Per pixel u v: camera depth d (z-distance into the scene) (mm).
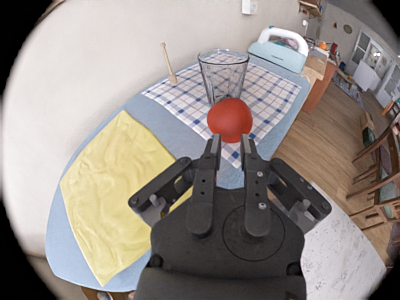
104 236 123
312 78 454
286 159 1086
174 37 287
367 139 1004
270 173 92
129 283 88
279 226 52
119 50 204
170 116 233
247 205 58
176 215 63
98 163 188
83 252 97
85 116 228
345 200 792
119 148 203
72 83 154
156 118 233
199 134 207
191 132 210
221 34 393
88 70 172
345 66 2479
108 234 126
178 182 108
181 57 356
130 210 148
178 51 333
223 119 153
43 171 145
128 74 267
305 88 275
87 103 216
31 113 75
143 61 275
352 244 72
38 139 115
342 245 78
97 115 258
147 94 280
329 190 882
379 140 556
